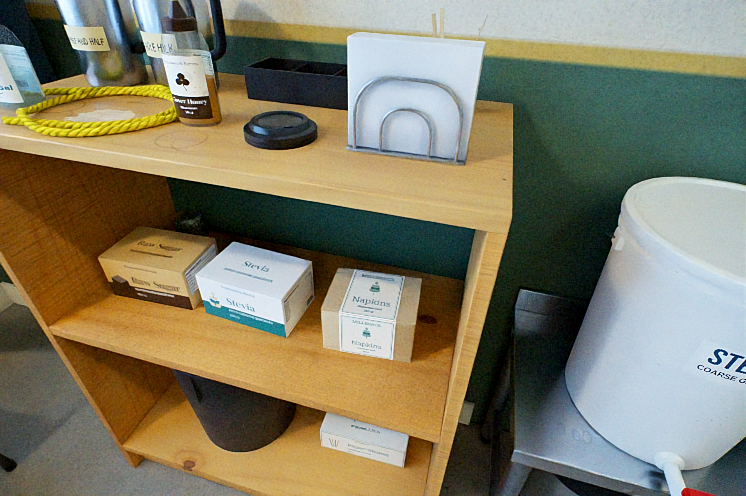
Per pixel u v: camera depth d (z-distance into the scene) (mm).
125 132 536
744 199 610
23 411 1222
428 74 440
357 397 675
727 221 554
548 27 631
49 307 776
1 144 529
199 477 1084
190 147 502
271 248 1009
